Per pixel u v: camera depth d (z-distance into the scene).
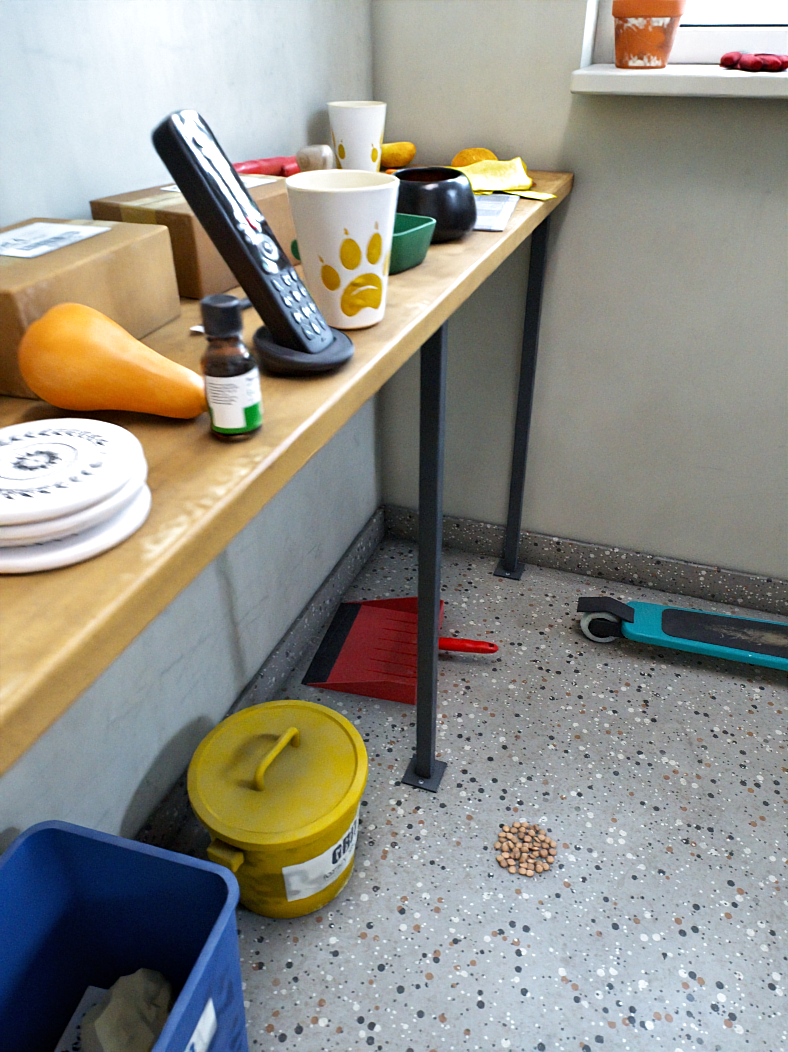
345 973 0.987
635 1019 0.940
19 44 0.659
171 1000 0.820
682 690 1.398
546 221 1.291
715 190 1.237
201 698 1.166
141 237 0.603
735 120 1.180
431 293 0.725
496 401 1.559
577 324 1.423
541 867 1.100
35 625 0.330
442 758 1.272
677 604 1.603
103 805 0.980
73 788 0.916
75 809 0.927
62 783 0.895
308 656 1.478
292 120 1.103
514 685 1.411
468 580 1.675
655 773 1.245
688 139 1.214
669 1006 0.952
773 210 1.223
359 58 1.266
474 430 1.610
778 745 1.291
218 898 0.776
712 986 0.971
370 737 1.310
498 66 1.252
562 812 1.185
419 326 0.668
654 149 1.237
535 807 1.193
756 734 1.312
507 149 1.311
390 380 1.618
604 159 1.269
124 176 0.807
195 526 0.395
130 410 0.492
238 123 0.981
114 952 0.898
